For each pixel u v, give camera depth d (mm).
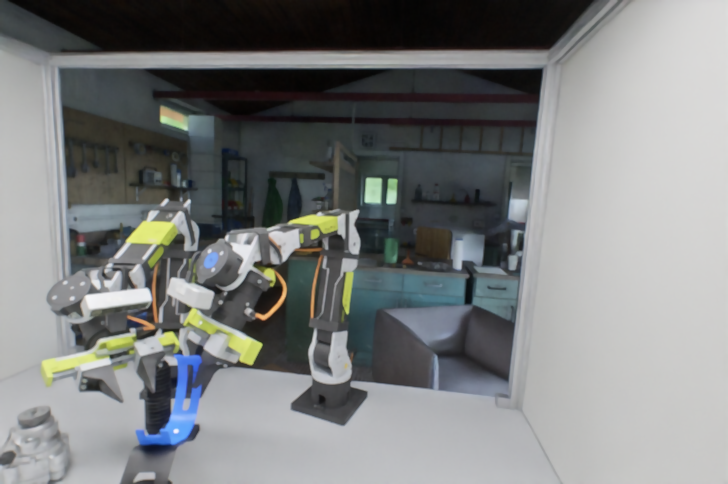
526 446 761
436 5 3763
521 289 868
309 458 694
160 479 410
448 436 781
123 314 589
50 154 991
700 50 403
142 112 3683
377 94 3497
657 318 442
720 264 359
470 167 5318
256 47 3775
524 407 880
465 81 5184
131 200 3588
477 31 3971
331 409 834
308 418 821
